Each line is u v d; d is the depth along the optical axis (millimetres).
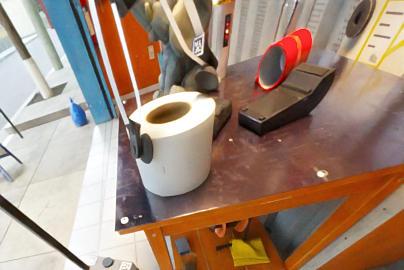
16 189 2080
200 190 323
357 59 459
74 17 1757
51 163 2231
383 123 310
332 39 534
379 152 279
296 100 342
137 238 1294
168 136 240
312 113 368
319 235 551
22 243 1548
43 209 1747
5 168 2464
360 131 312
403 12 366
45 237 740
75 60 2005
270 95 374
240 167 332
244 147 359
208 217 402
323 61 472
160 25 382
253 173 316
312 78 334
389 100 337
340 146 304
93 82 2176
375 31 414
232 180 319
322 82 327
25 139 2889
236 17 931
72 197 1744
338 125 332
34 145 2669
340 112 350
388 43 397
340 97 375
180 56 413
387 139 289
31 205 1831
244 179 314
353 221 467
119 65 2454
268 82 463
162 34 394
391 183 360
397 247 662
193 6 205
